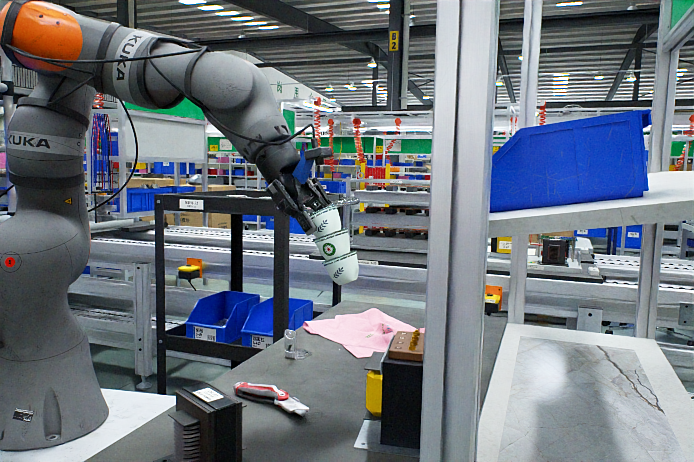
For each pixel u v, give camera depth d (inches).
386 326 50.28
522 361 44.73
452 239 16.22
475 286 15.69
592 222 15.88
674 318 76.98
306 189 38.13
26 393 41.32
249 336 67.93
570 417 34.67
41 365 41.67
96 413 44.62
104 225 129.36
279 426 32.74
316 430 32.34
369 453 29.85
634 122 18.60
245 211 62.59
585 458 29.72
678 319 76.77
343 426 32.91
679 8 45.21
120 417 46.42
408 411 30.05
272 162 37.03
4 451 40.59
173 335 67.93
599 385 40.01
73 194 43.61
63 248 41.64
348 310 59.80
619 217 15.62
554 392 38.56
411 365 29.75
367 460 29.13
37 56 37.97
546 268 86.20
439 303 16.10
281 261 61.39
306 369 42.07
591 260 97.49
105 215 134.00
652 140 50.23
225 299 79.21
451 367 16.59
